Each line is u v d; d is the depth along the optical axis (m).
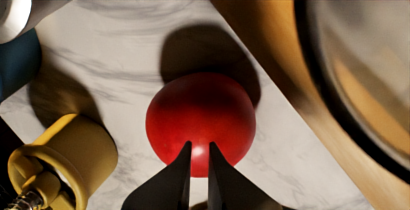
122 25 0.345
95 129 0.391
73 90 0.391
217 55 0.328
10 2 0.243
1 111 0.435
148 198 0.203
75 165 0.365
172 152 0.303
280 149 0.344
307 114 0.273
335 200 0.347
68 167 0.355
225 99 0.302
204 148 0.296
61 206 0.373
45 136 0.378
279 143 0.342
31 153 0.358
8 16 0.248
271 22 0.255
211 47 0.327
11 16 0.248
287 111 0.328
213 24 0.319
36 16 0.255
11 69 0.357
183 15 0.324
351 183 0.335
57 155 0.356
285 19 0.254
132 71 0.360
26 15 0.247
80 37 0.364
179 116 0.297
